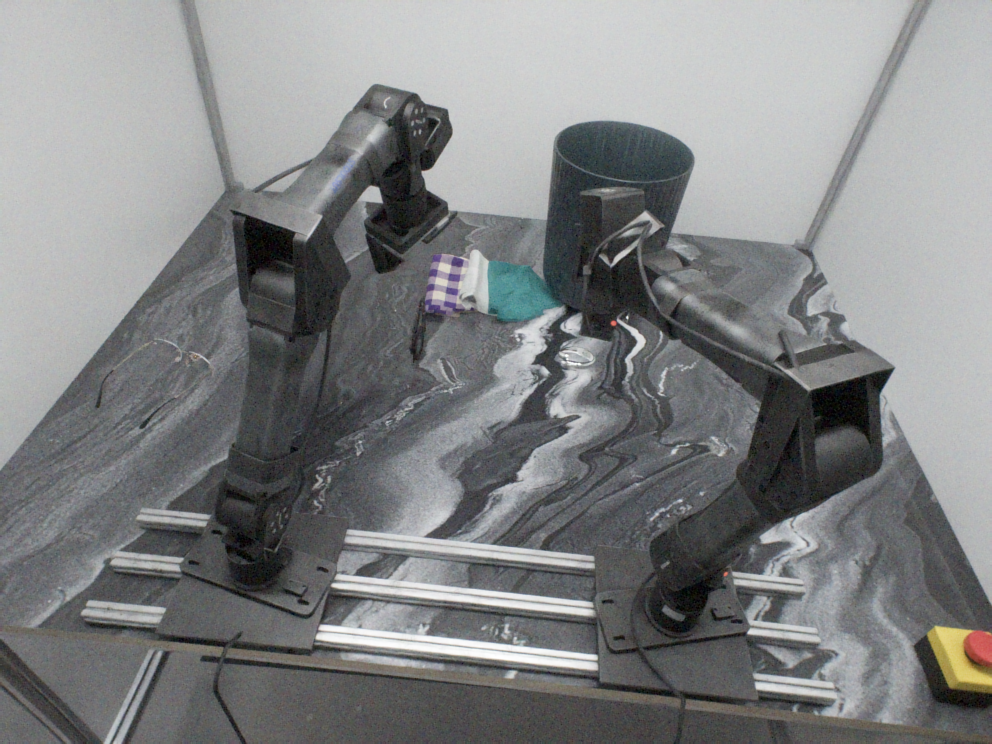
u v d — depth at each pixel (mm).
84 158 1075
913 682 829
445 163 1517
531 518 966
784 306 1400
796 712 794
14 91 919
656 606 805
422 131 786
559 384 1178
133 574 861
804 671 829
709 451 1086
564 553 903
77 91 1044
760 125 1402
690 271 661
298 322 686
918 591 923
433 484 998
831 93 1348
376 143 722
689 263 677
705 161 1465
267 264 694
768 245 1579
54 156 1007
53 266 1029
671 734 1590
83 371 1121
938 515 1022
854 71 1317
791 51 1301
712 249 1549
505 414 1115
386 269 969
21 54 925
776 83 1343
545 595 878
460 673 799
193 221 1451
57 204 1024
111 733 1317
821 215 1509
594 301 768
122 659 1631
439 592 853
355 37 1348
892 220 1251
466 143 1480
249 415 727
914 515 1019
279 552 824
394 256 918
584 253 865
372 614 843
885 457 1103
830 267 1472
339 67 1391
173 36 1300
